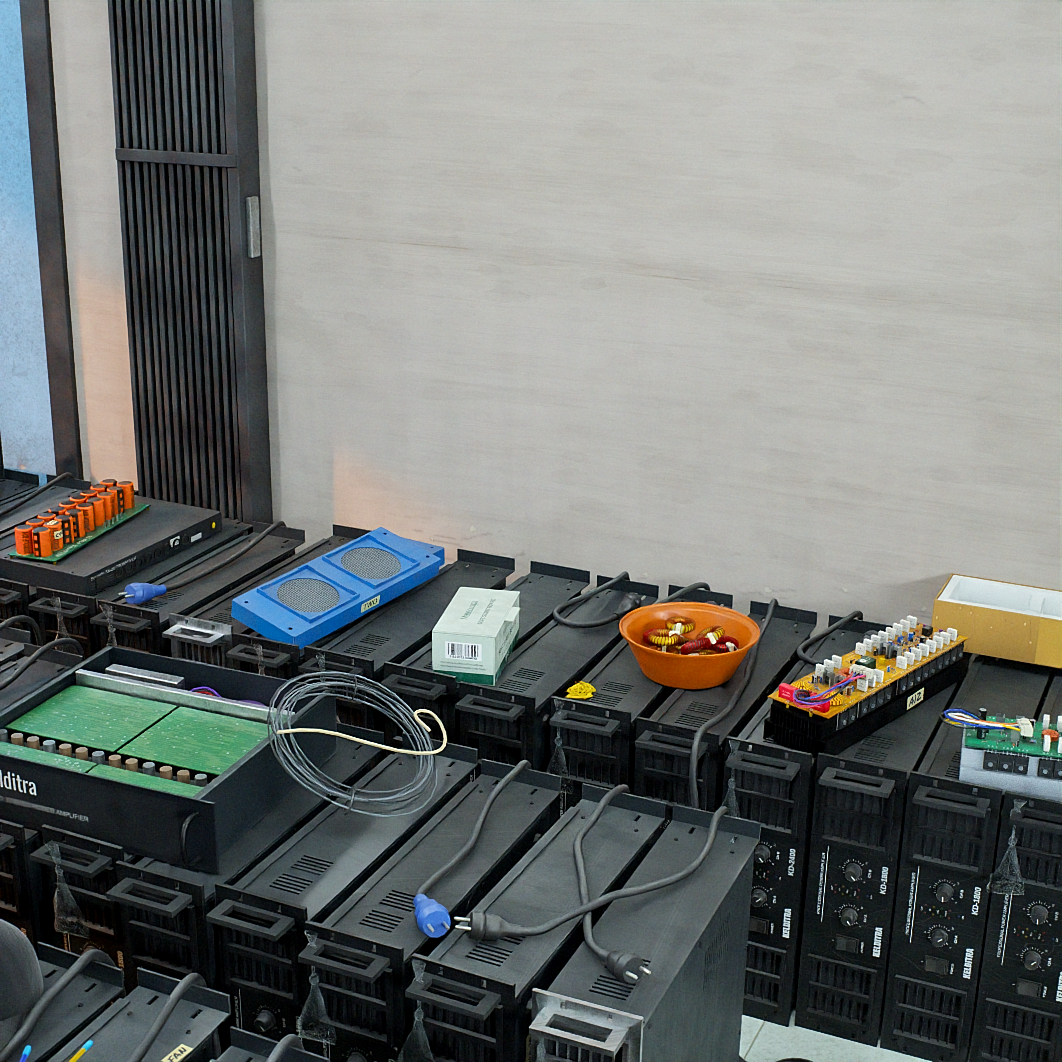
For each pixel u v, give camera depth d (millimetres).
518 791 2463
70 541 3307
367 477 3545
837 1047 2648
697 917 2141
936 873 2511
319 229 3410
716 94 2969
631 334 3182
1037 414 2895
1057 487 2918
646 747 2605
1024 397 2896
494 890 2192
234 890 2144
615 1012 1902
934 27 2772
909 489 3037
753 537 3201
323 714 2508
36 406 3890
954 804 2422
